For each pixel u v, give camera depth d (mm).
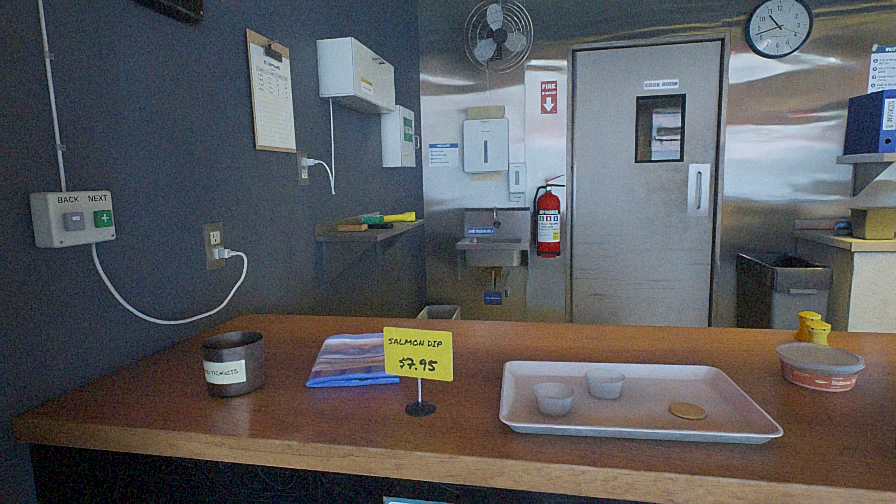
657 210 3170
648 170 3148
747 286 2901
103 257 951
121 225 991
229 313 1329
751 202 3018
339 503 708
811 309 2549
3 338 776
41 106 834
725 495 580
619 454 634
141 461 768
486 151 3182
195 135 1200
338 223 2013
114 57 975
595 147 3191
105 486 789
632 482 600
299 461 688
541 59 3141
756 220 3026
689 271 3183
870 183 2881
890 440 649
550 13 3093
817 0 2809
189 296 1180
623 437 669
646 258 3224
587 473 609
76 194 846
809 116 2895
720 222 3063
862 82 2821
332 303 1967
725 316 3136
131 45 1015
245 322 1289
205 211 1235
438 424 724
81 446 761
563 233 3262
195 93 1199
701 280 3176
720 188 3037
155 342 1078
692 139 3074
